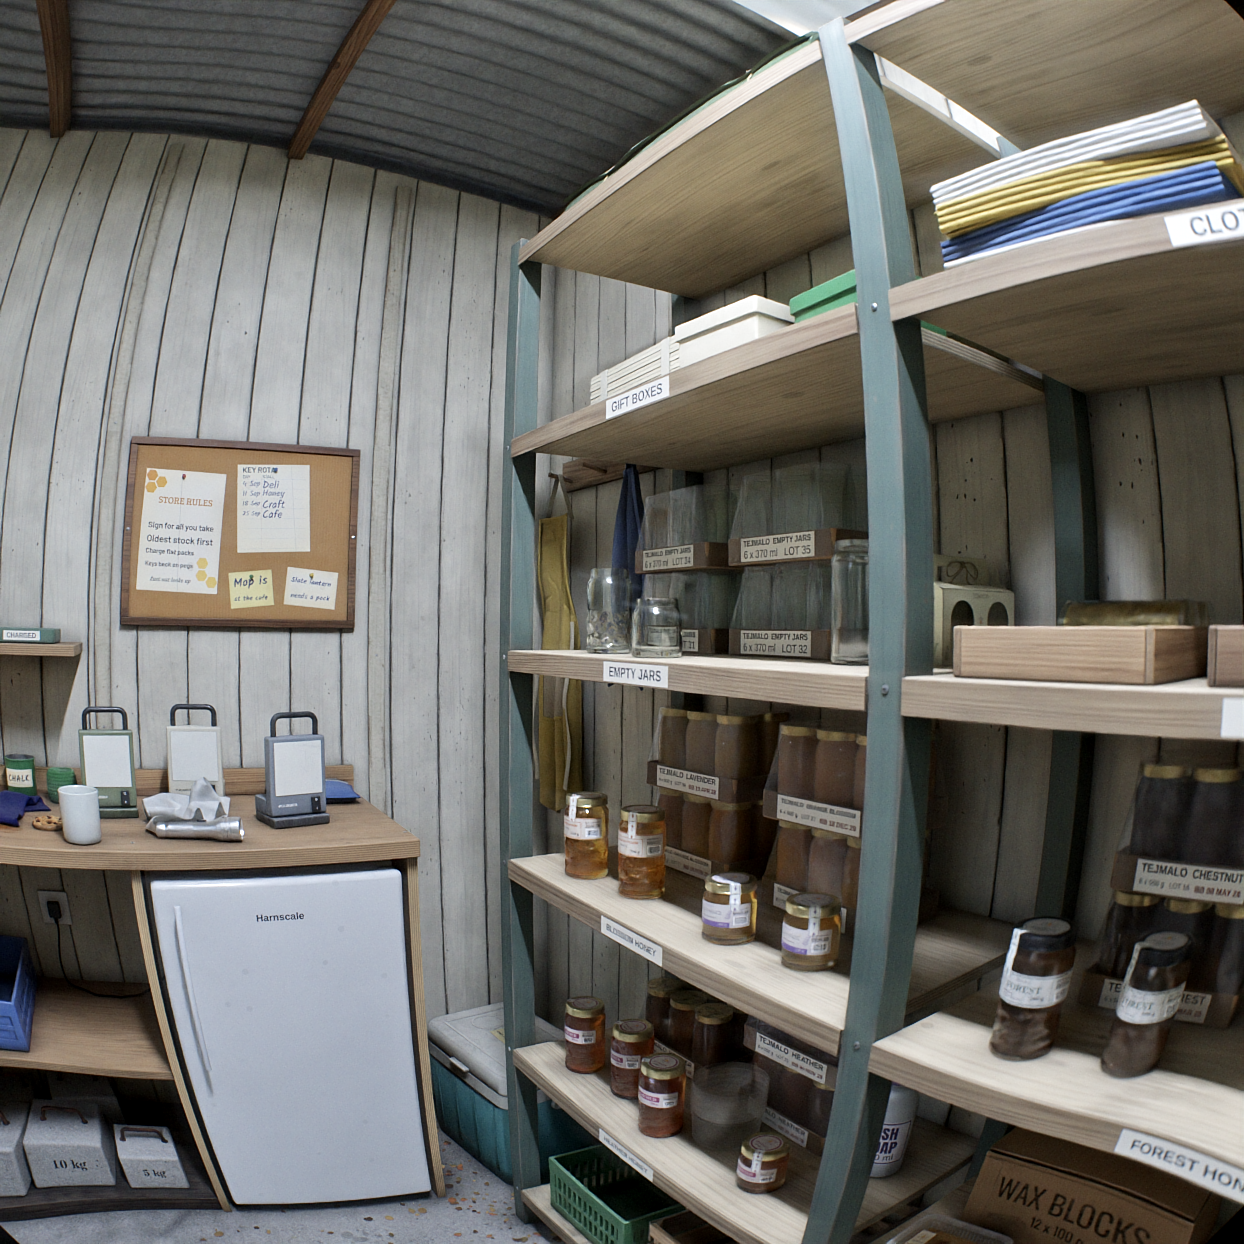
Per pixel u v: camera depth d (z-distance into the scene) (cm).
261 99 162.6
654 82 161.9
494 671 211.8
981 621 98.4
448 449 206.3
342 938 141.1
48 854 113.7
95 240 157.7
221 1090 125.6
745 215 125.3
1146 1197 54.1
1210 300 55.5
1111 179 54.9
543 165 201.3
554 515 217.5
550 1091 128.1
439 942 202.1
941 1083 63.2
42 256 149.7
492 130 185.2
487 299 211.7
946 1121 103.7
